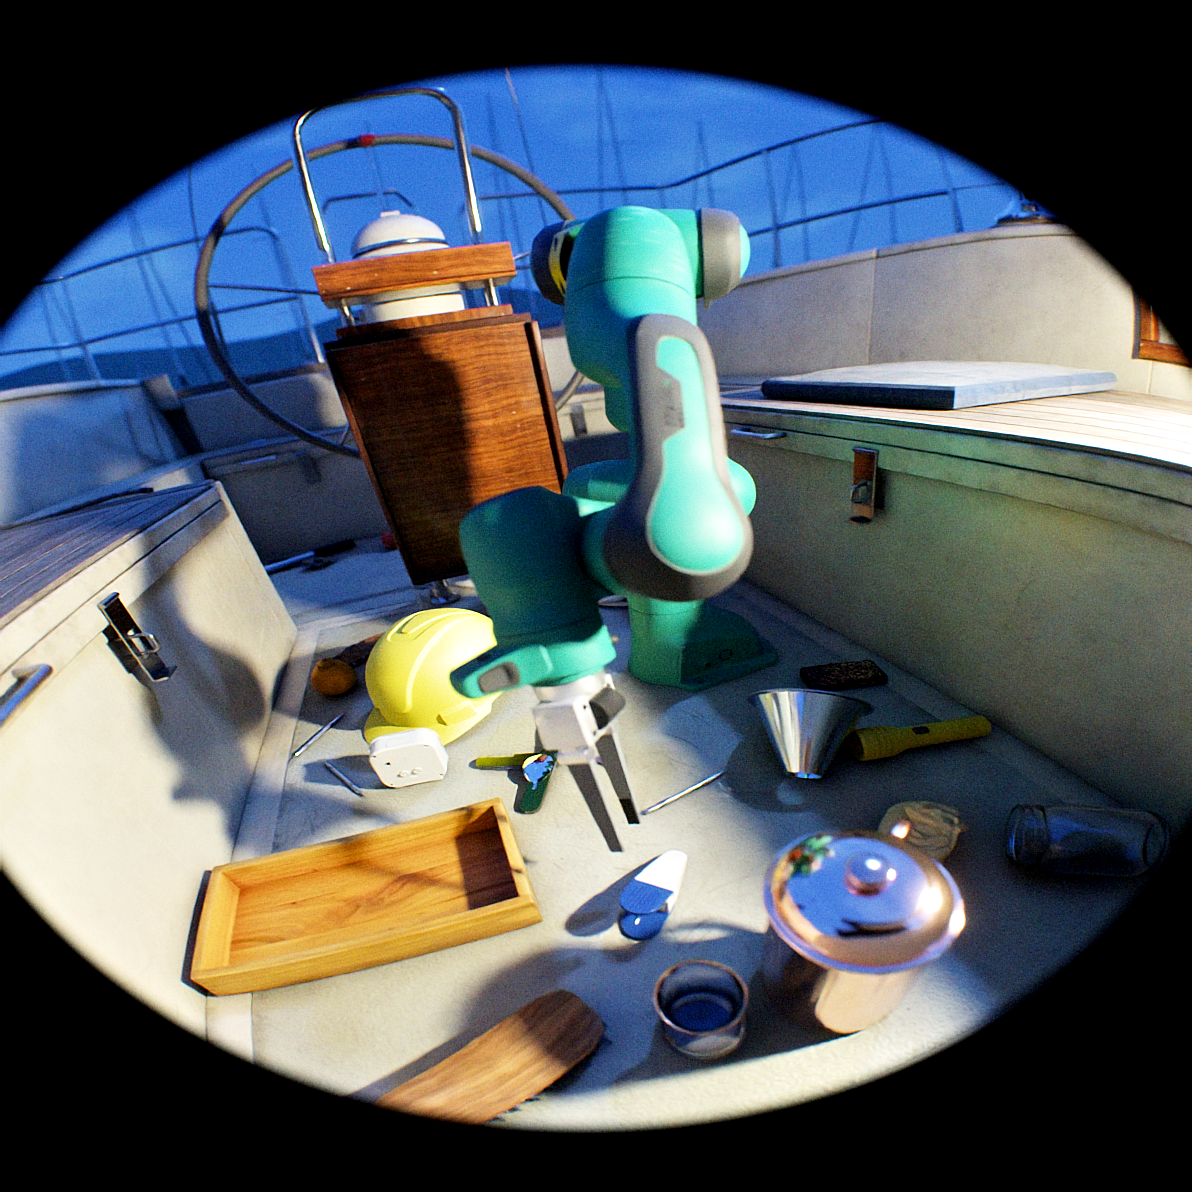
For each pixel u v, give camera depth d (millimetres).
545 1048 352
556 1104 334
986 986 366
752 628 847
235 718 770
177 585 732
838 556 851
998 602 601
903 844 335
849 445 720
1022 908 426
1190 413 553
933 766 608
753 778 636
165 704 605
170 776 561
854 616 862
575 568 434
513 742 756
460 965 461
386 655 760
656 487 362
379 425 990
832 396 838
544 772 670
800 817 573
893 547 734
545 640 419
